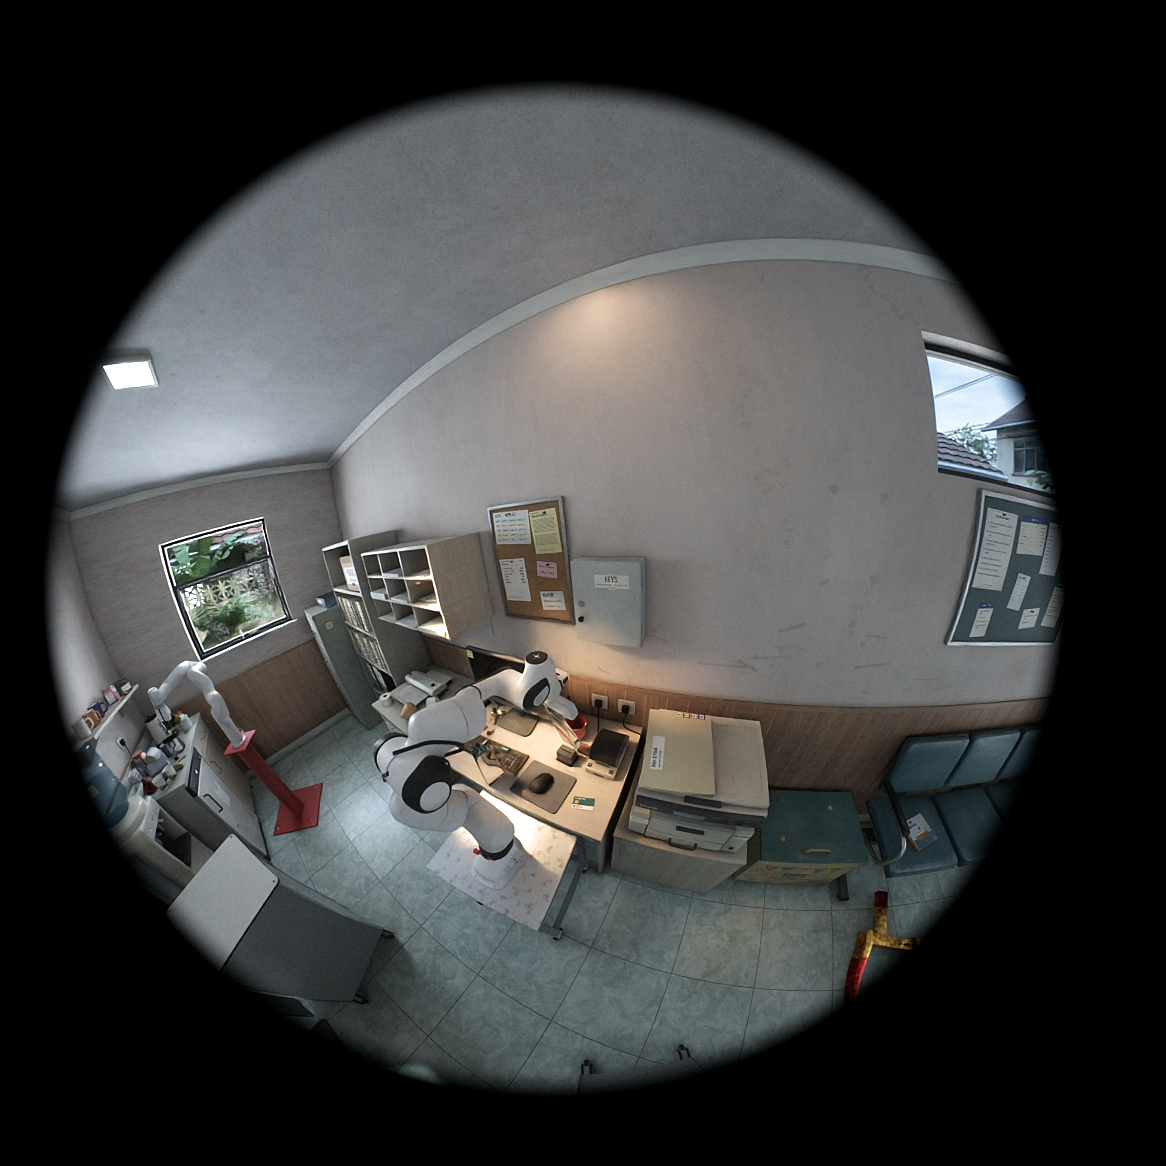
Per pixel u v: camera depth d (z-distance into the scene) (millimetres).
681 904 675
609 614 964
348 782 1461
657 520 854
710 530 777
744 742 713
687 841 626
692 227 299
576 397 827
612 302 618
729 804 536
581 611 1019
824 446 498
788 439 553
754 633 796
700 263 418
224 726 781
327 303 405
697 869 620
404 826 1197
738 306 447
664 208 253
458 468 1195
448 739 458
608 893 816
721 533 762
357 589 1526
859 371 336
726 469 687
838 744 675
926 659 413
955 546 288
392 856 974
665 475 790
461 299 626
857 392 369
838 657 638
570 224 343
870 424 383
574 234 383
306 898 327
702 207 219
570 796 854
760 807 487
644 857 734
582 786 894
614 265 511
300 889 378
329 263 265
